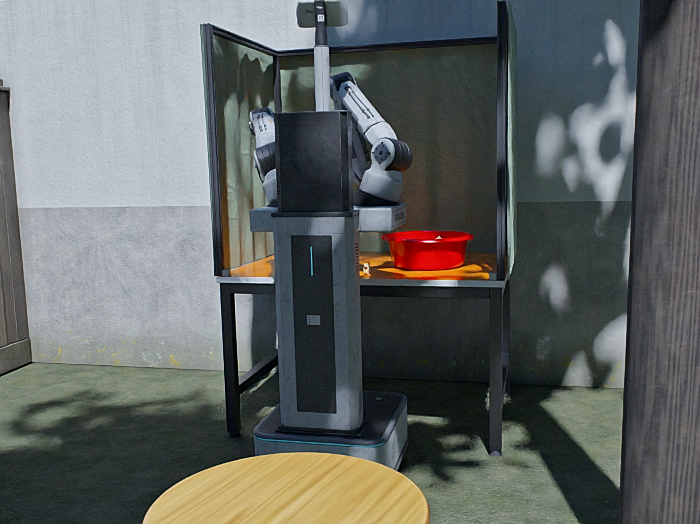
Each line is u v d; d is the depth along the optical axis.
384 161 2.608
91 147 4.317
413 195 3.774
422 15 3.775
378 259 3.571
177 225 4.261
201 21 4.052
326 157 2.442
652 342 1.901
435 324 3.991
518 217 3.808
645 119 1.858
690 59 1.777
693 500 1.920
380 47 3.672
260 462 1.115
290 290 2.521
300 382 2.559
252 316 4.233
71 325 4.521
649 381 1.918
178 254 4.286
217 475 1.072
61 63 4.285
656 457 1.923
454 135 3.682
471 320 3.942
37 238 4.489
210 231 4.218
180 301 4.326
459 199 3.718
